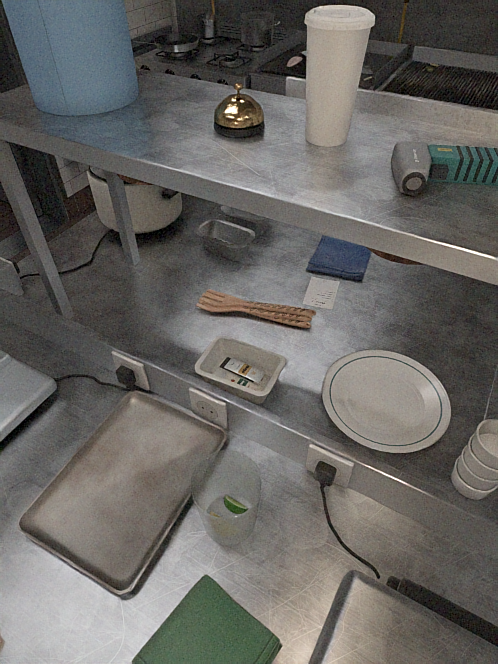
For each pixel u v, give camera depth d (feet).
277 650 2.226
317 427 3.128
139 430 3.104
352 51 1.971
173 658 2.181
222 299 3.948
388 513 2.711
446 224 1.788
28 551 2.573
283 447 2.905
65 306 3.786
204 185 2.098
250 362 3.473
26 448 3.028
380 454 2.982
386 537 2.614
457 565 2.508
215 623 2.283
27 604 2.388
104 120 2.540
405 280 4.225
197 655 2.196
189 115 2.583
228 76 8.665
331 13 1.967
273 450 2.995
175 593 2.420
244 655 2.192
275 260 4.450
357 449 3.008
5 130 2.565
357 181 2.035
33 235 3.264
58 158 9.602
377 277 4.258
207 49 9.818
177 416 3.158
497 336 3.718
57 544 2.576
